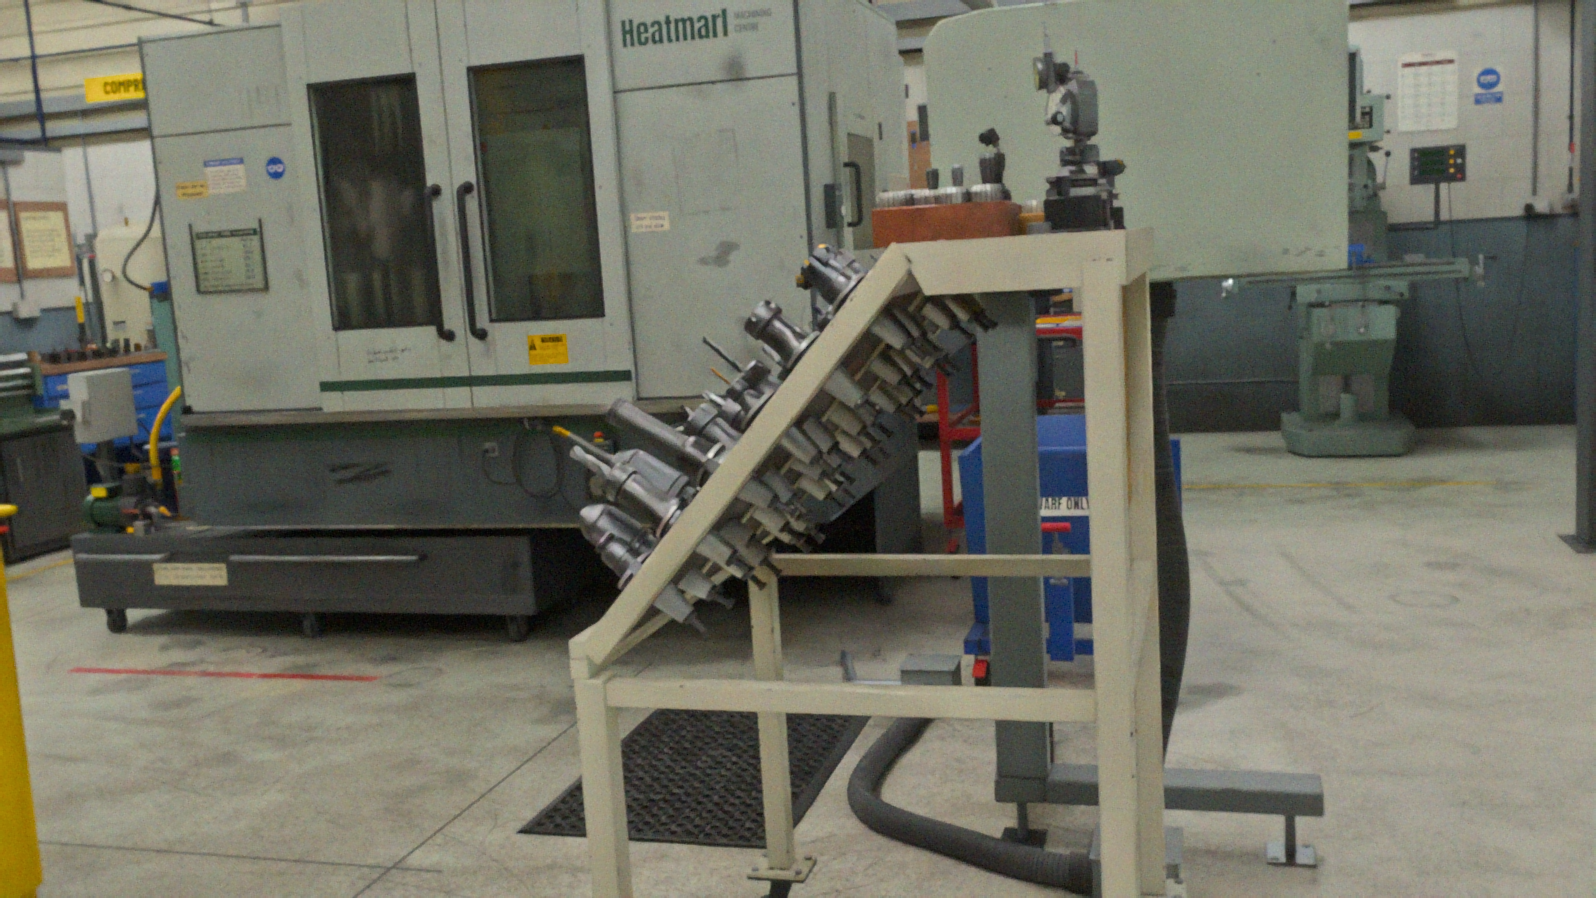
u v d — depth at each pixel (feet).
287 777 11.458
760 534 7.437
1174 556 8.573
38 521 21.562
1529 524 17.679
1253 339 26.559
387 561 15.041
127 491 16.318
